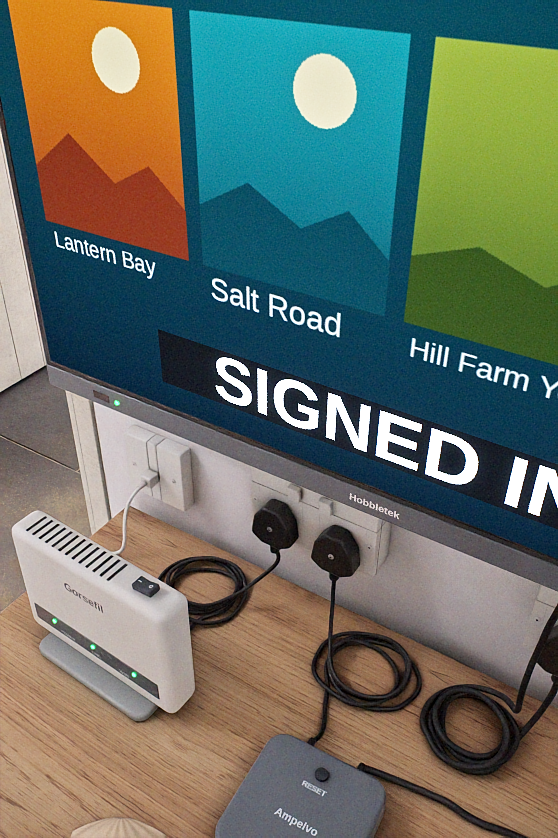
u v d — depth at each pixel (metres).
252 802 0.643
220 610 0.841
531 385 0.483
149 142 0.552
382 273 0.501
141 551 0.919
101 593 0.685
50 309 0.710
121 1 0.506
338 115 0.464
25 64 0.579
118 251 0.624
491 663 0.796
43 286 0.699
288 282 0.546
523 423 0.500
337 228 0.503
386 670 0.784
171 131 0.536
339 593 0.873
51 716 0.738
